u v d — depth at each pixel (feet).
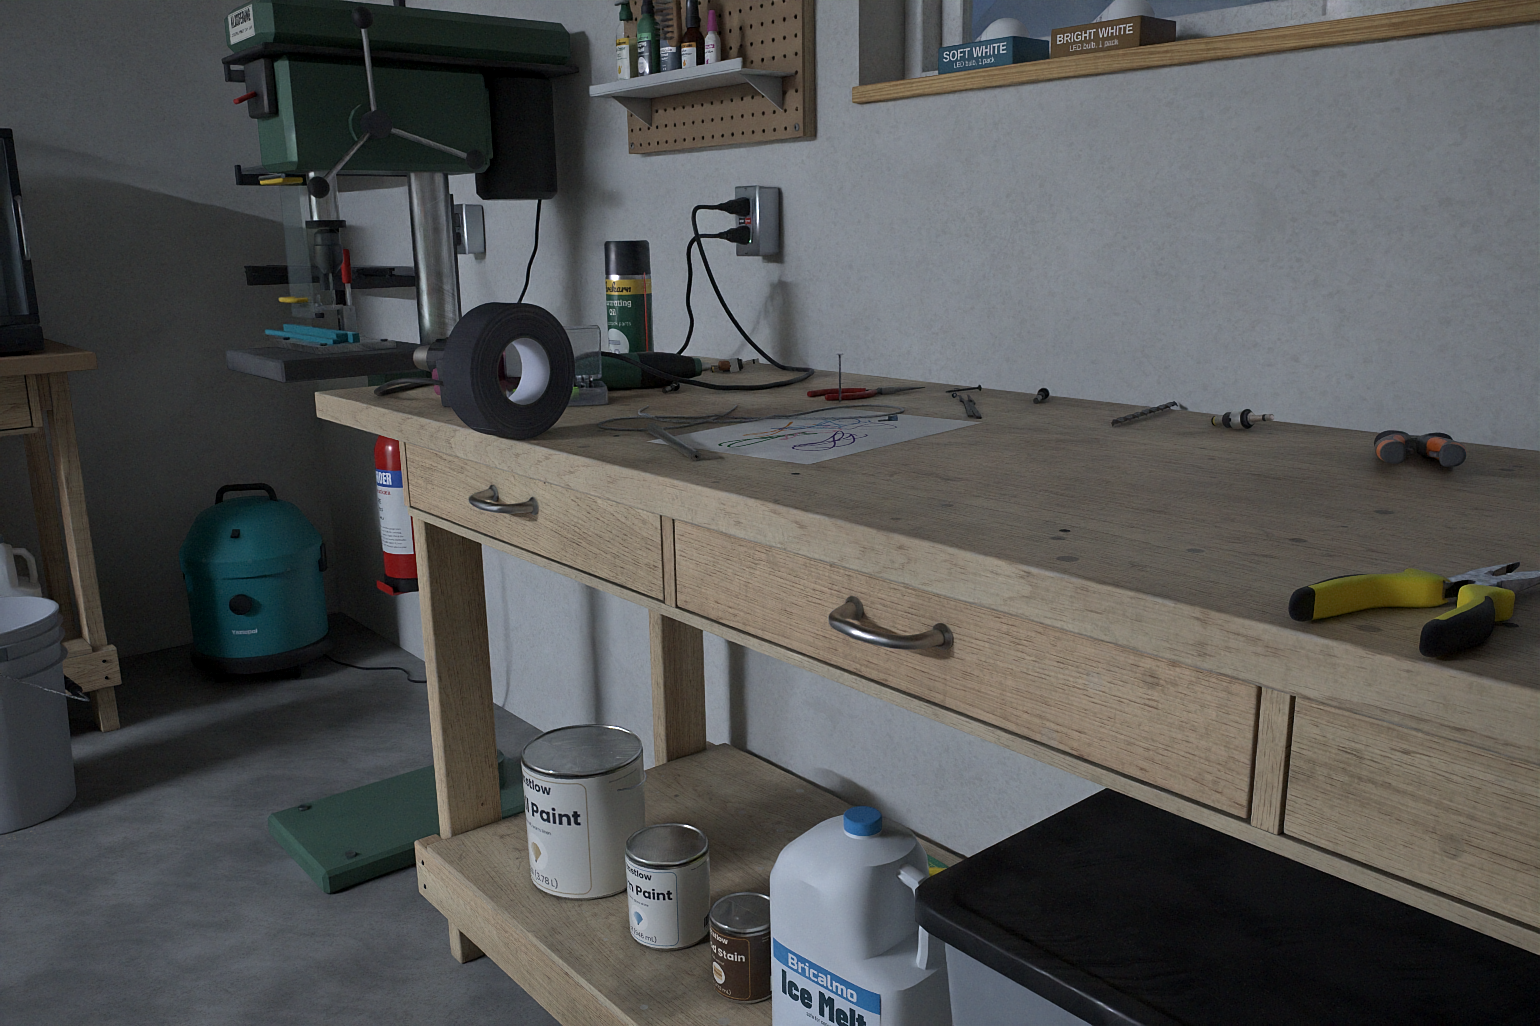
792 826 6.087
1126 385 4.760
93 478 10.474
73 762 8.682
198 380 10.895
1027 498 3.093
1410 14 3.710
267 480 11.437
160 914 6.700
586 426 4.364
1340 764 2.271
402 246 9.650
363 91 6.485
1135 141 4.558
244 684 10.168
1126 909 3.389
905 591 3.092
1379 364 4.002
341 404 5.253
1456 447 3.187
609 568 4.193
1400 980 3.043
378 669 10.461
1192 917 3.343
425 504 5.301
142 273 10.456
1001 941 3.231
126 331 10.450
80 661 8.893
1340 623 2.089
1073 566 2.468
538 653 8.968
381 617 11.291
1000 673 2.889
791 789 6.491
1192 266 4.462
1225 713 2.442
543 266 8.023
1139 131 4.538
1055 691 2.769
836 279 5.915
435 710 5.911
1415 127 3.798
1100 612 2.357
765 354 6.031
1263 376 4.320
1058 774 5.341
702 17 6.244
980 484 3.270
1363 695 1.980
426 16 6.562
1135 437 3.956
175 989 6.022
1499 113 3.611
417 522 5.711
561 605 8.578
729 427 4.283
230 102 10.679
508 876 5.652
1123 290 4.701
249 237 10.972
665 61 6.192
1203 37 4.593
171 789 8.234
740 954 4.630
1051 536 2.710
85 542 8.896
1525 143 3.572
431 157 6.787
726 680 7.173
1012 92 4.948
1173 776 2.561
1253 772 2.428
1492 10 3.538
